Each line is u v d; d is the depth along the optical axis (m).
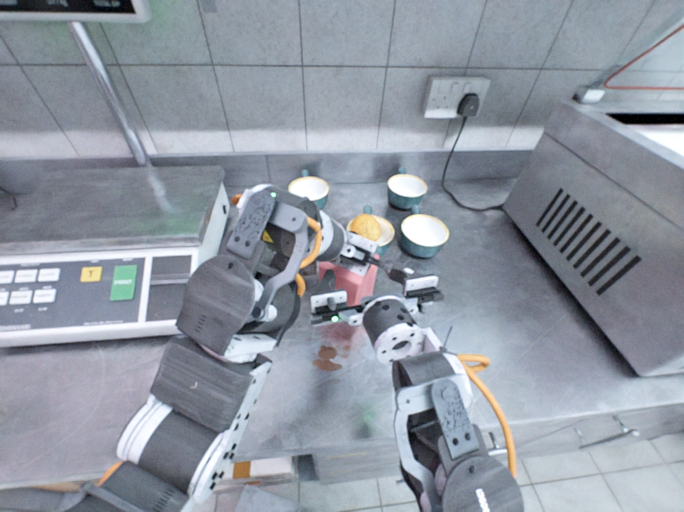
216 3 0.565
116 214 0.532
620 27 0.667
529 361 0.499
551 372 0.487
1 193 0.776
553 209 0.618
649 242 0.444
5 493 0.750
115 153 0.755
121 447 0.227
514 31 0.652
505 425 0.266
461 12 0.617
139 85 0.651
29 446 0.390
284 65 0.653
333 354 0.496
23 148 0.720
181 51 0.614
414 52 0.662
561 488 1.095
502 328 0.543
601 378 0.482
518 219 0.723
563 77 0.736
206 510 1.019
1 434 0.398
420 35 0.639
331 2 0.583
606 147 0.500
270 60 0.644
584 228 0.550
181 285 0.493
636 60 0.464
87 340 0.481
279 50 0.632
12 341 0.460
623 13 0.648
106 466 0.378
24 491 0.799
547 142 0.623
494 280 0.625
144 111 0.690
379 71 0.683
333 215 0.763
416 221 0.689
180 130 0.731
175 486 0.222
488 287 0.611
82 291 0.478
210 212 0.572
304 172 0.797
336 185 0.864
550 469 1.136
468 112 0.712
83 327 0.463
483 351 0.509
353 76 0.684
